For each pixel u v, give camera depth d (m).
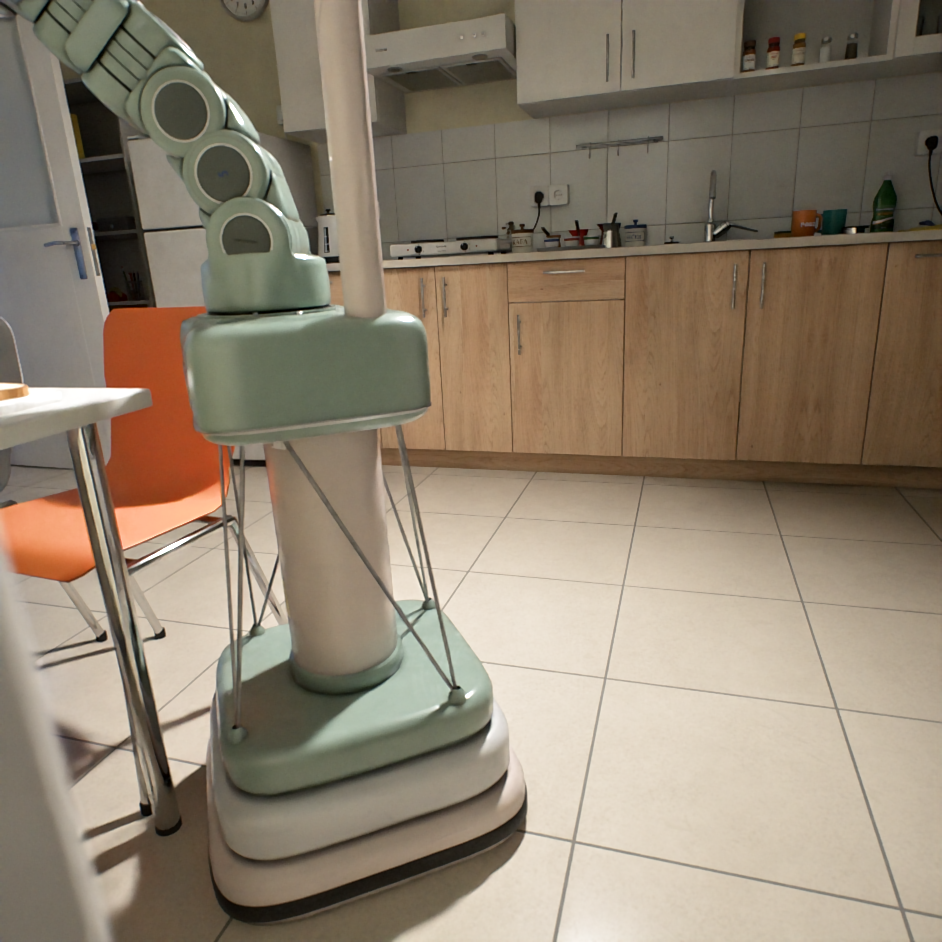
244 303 0.859
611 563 2.024
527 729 1.330
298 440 0.930
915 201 2.658
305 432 0.816
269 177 0.852
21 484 3.146
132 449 1.485
